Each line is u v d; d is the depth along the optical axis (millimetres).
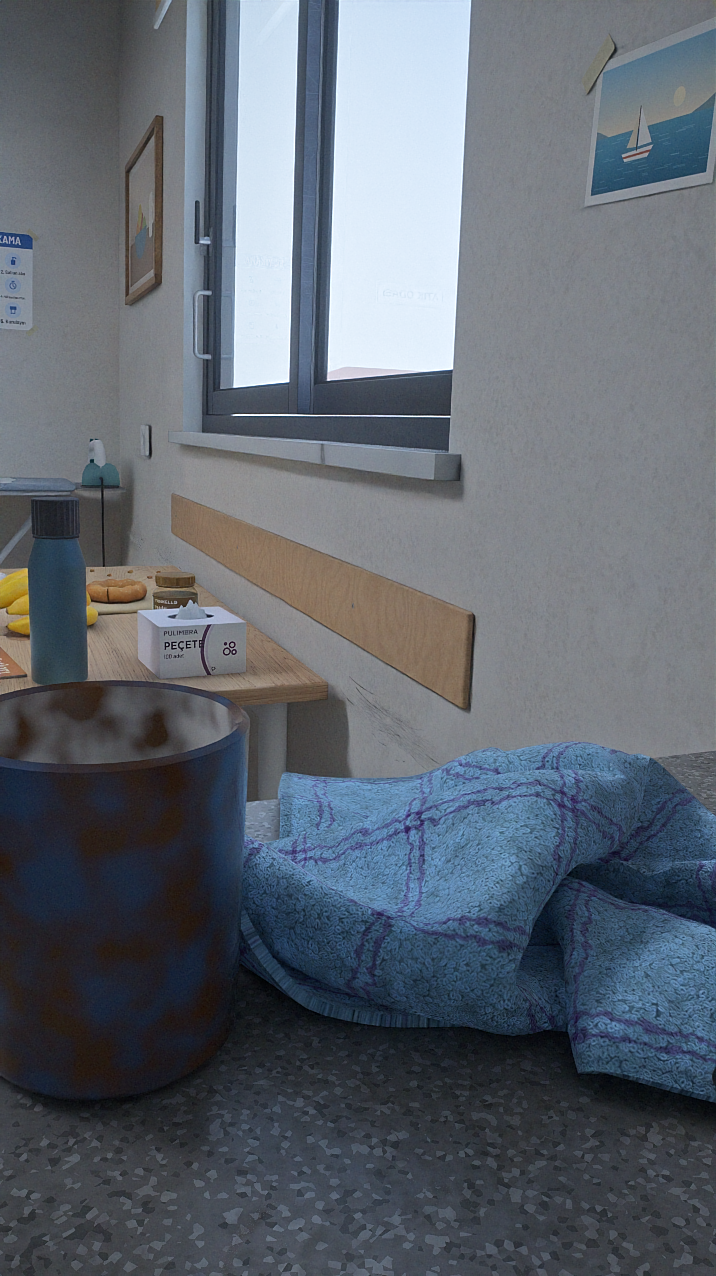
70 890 230
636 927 292
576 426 784
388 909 297
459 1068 269
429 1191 224
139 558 2973
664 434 684
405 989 273
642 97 682
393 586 1124
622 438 729
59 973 236
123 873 232
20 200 3006
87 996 237
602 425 752
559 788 310
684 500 668
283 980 287
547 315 816
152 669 1315
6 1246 202
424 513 1060
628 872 331
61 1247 203
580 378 776
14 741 281
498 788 311
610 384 739
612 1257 206
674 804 376
